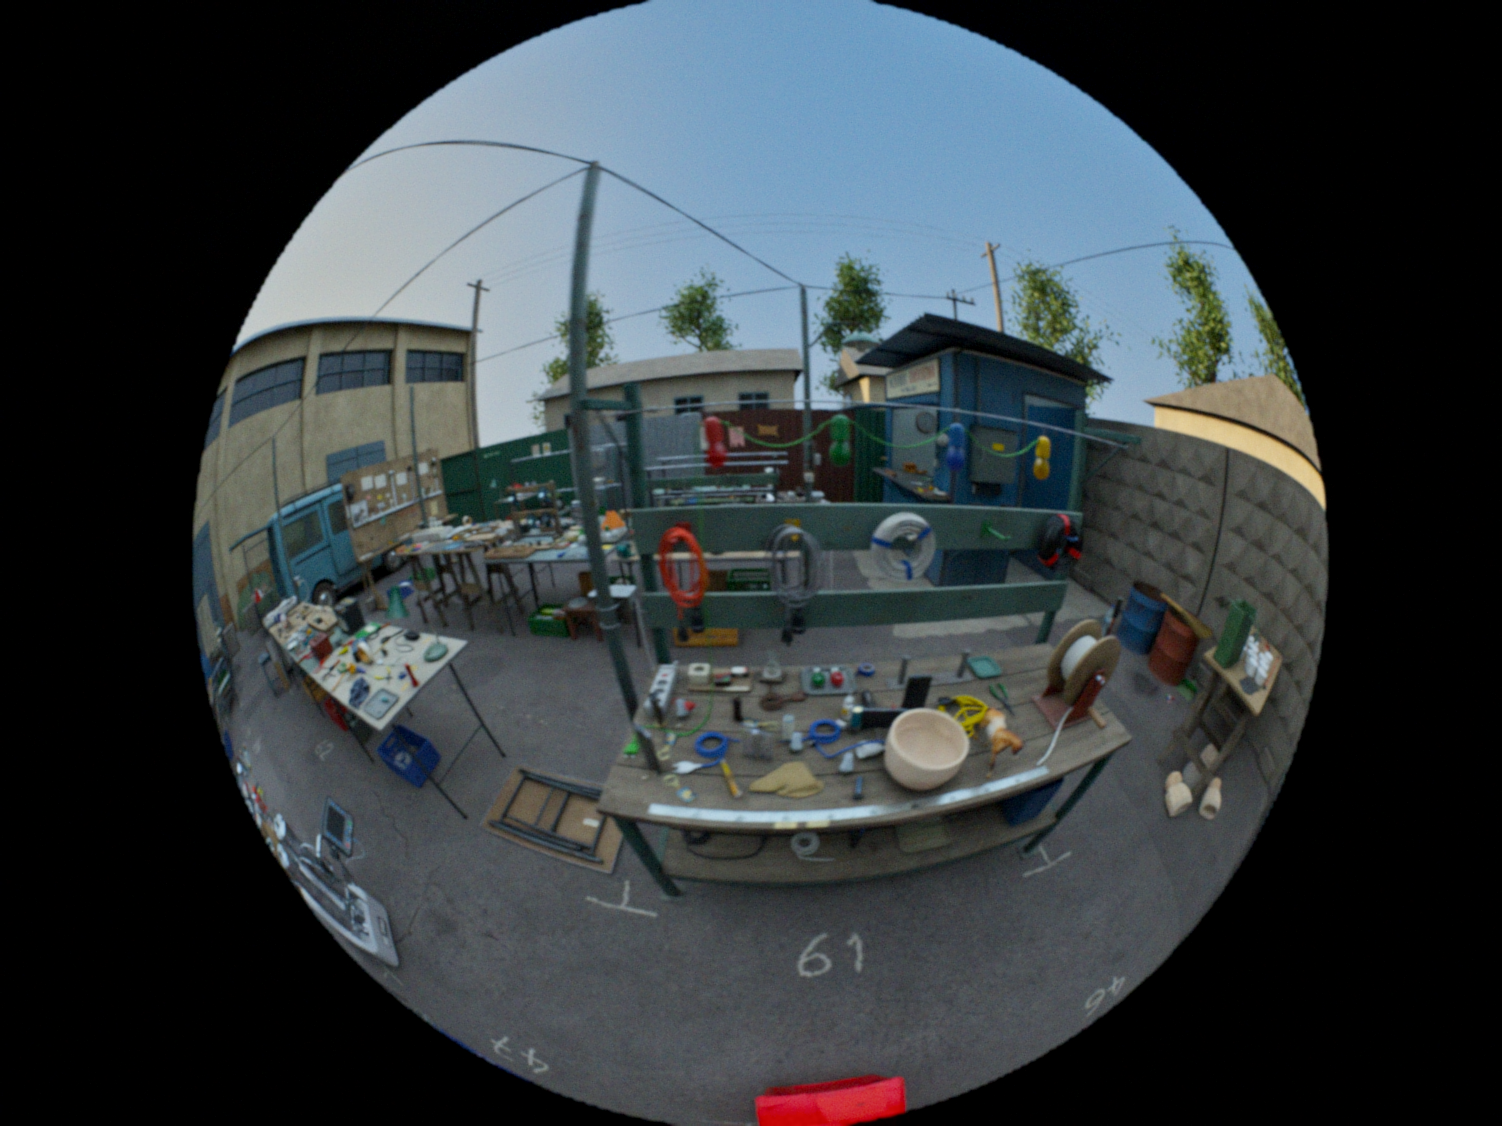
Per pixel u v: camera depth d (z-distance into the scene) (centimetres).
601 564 114.8
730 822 67.5
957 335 252.9
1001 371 260.1
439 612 277.2
